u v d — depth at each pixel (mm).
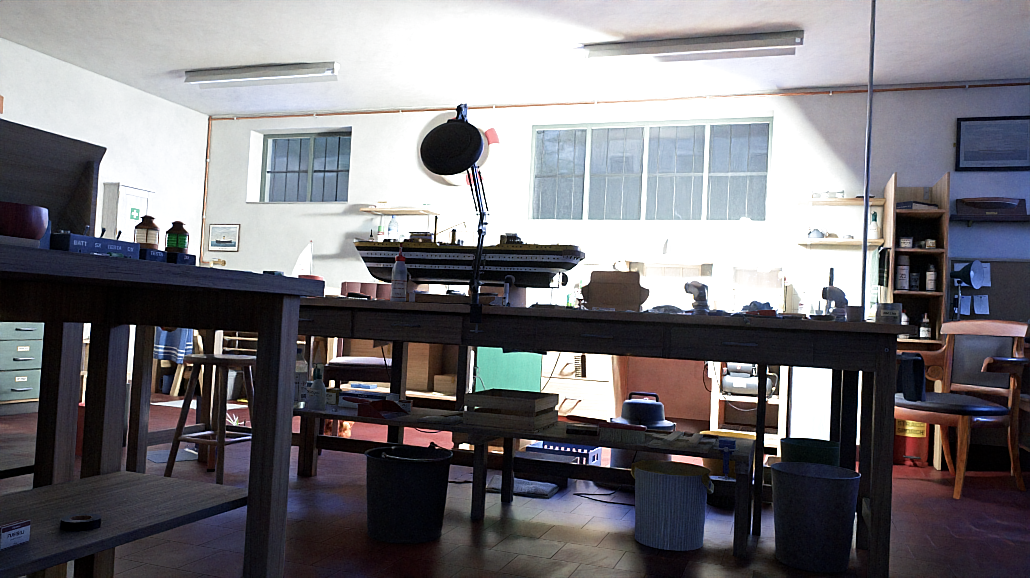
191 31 4835
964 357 4246
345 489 3262
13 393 4762
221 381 3217
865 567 2530
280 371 1642
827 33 4351
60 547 1248
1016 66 4716
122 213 5920
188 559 2269
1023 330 3973
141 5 4451
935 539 2933
